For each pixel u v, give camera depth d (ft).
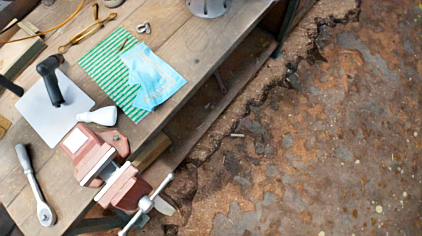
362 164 4.812
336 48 5.818
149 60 2.418
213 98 4.718
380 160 4.828
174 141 4.430
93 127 2.219
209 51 2.485
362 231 4.358
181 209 4.595
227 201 4.633
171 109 2.266
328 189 4.662
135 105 2.268
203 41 2.531
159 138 4.012
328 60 5.697
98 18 2.690
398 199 4.534
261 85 5.471
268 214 4.533
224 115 5.217
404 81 5.472
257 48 5.106
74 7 2.768
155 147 3.963
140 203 1.751
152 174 4.228
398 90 5.389
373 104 5.275
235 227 4.466
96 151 1.718
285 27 4.698
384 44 5.857
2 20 2.620
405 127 5.065
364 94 5.366
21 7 2.734
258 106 5.314
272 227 4.449
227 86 4.804
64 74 2.444
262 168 4.840
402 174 4.707
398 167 4.762
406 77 5.511
